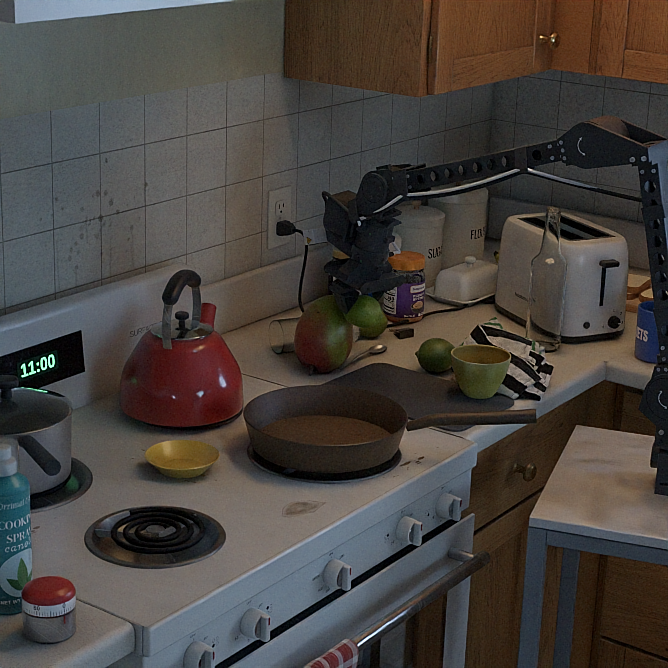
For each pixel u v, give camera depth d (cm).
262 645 202.5
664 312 226.8
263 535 205.2
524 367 260.3
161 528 203.5
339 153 307.3
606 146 223.0
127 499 214.6
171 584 191.2
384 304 296.3
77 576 192.3
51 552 198.3
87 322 246.6
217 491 218.2
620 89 333.7
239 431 239.9
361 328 283.3
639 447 248.4
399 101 321.1
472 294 307.6
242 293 287.1
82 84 244.9
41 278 246.5
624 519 222.0
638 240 336.6
